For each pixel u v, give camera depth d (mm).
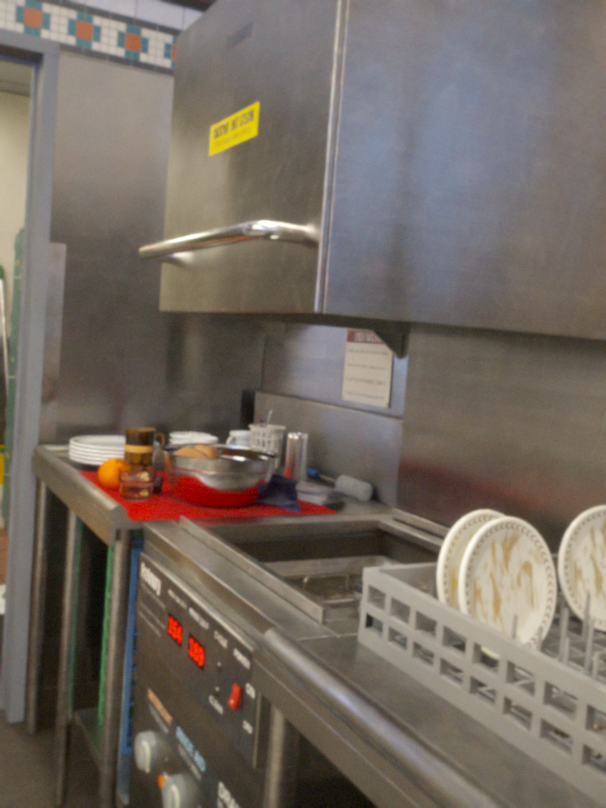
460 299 1189
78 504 1928
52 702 2640
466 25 1148
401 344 2135
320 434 2403
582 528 1188
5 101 5325
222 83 1396
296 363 2661
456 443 1782
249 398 2870
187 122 1545
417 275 1149
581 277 1296
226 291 1349
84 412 2605
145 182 2627
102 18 2517
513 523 1064
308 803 1148
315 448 2427
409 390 1942
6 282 5433
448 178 1158
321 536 1827
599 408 1440
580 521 1184
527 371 1599
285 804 1047
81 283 2563
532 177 1230
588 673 1020
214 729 1330
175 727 1488
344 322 1850
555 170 1250
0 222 5381
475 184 1182
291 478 2227
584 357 1474
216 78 1421
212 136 1427
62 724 2134
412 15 1105
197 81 1504
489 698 924
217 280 1385
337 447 2315
